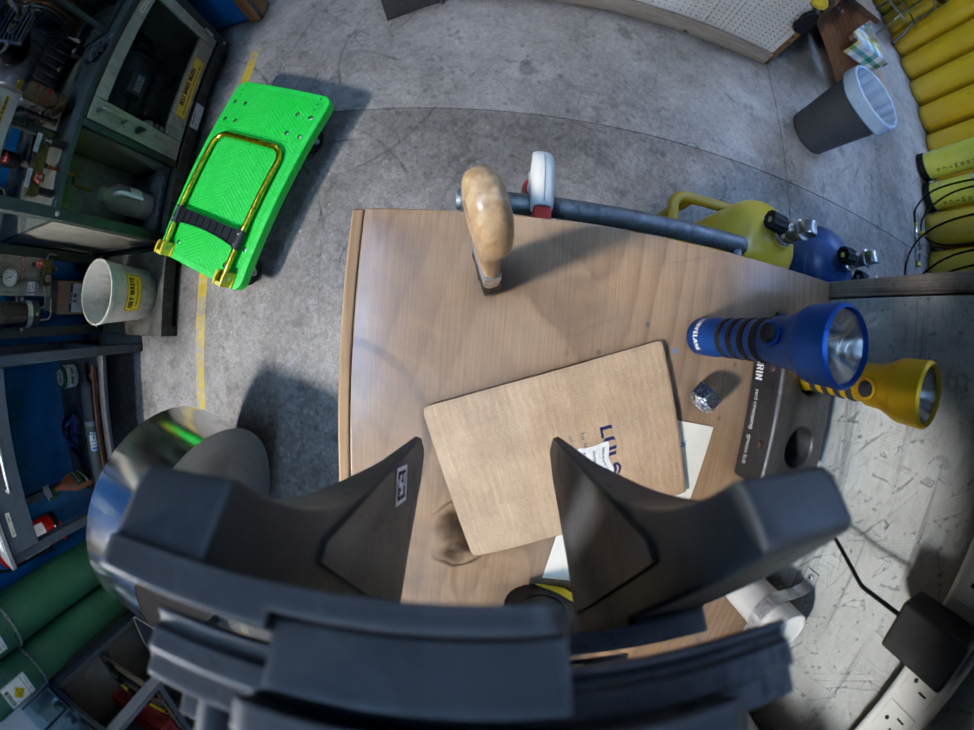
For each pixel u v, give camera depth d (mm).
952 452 130
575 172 1125
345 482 92
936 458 146
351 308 288
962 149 661
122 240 925
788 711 204
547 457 297
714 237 376
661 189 1129
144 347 1183
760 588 284
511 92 1088
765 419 268
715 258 284
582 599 100
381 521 94
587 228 282
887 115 671
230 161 946
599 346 293
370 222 280
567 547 121
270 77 1058
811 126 976
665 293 288
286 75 1060
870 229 1126
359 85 1077
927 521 141
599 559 87
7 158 369
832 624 207
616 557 75
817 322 140
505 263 285
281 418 1217
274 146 923
